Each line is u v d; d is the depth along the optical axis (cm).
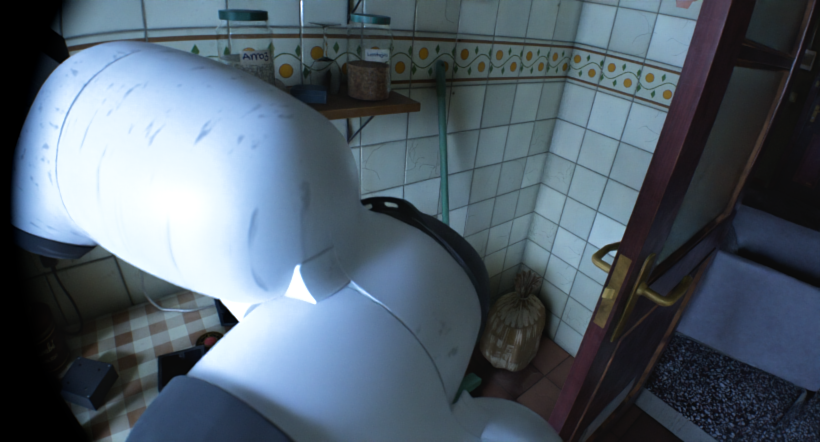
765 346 145.9
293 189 14.3
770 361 146.5
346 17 87.6
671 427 155.5
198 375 13.6
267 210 13.7
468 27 111.7
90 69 15.0
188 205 12.8
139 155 13.0
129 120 13.4
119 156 13.1
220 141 13.2
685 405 166.1
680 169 54.9
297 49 83.7
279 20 78.4
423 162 123.3
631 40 130.9
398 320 17.3
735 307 148.4
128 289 80.1
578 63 148.2
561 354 186.1
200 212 12.8
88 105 13.9
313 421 12.8
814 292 130.6
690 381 178.7
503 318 163.7
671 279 88.0
